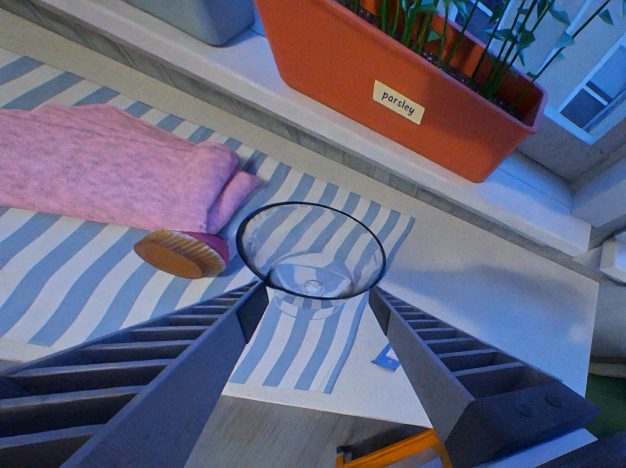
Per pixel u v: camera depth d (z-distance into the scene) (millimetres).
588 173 323
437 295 367
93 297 229
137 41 200
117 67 282
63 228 232
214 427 901
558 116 284
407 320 93
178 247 209
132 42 202
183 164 253
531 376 70
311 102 228
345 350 299
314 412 1029
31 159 212
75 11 189
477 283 400
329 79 205
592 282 512
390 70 186
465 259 403
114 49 272
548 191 332
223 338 70
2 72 243
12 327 206
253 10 215
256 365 262
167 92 295
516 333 405
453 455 57
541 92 228
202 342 58
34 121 219
